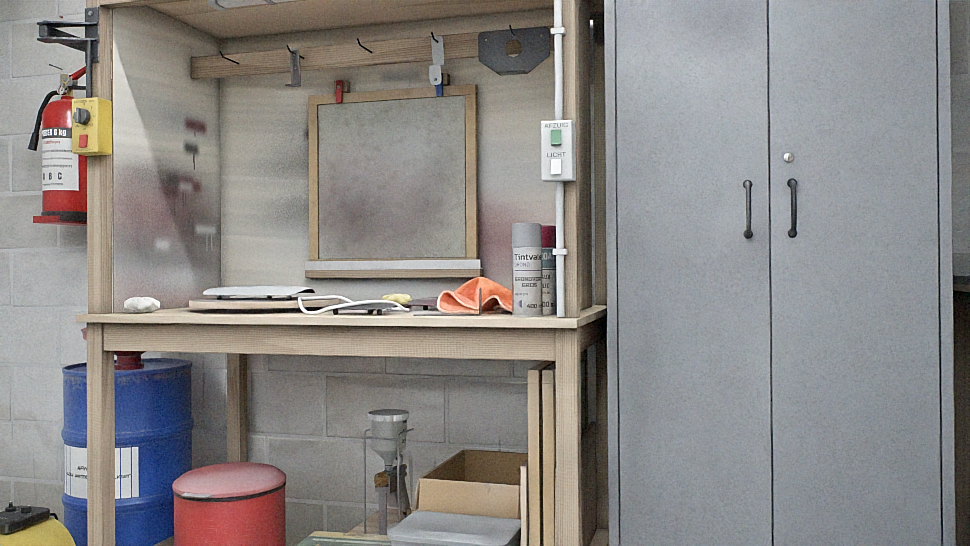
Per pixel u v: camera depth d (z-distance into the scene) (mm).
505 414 2426
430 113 2295
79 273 2834
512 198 2255
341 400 2567
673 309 1885
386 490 2177
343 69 2392
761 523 1833
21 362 2899
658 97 1896
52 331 2864
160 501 2348
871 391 1773
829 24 1798
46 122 2663
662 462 1891
